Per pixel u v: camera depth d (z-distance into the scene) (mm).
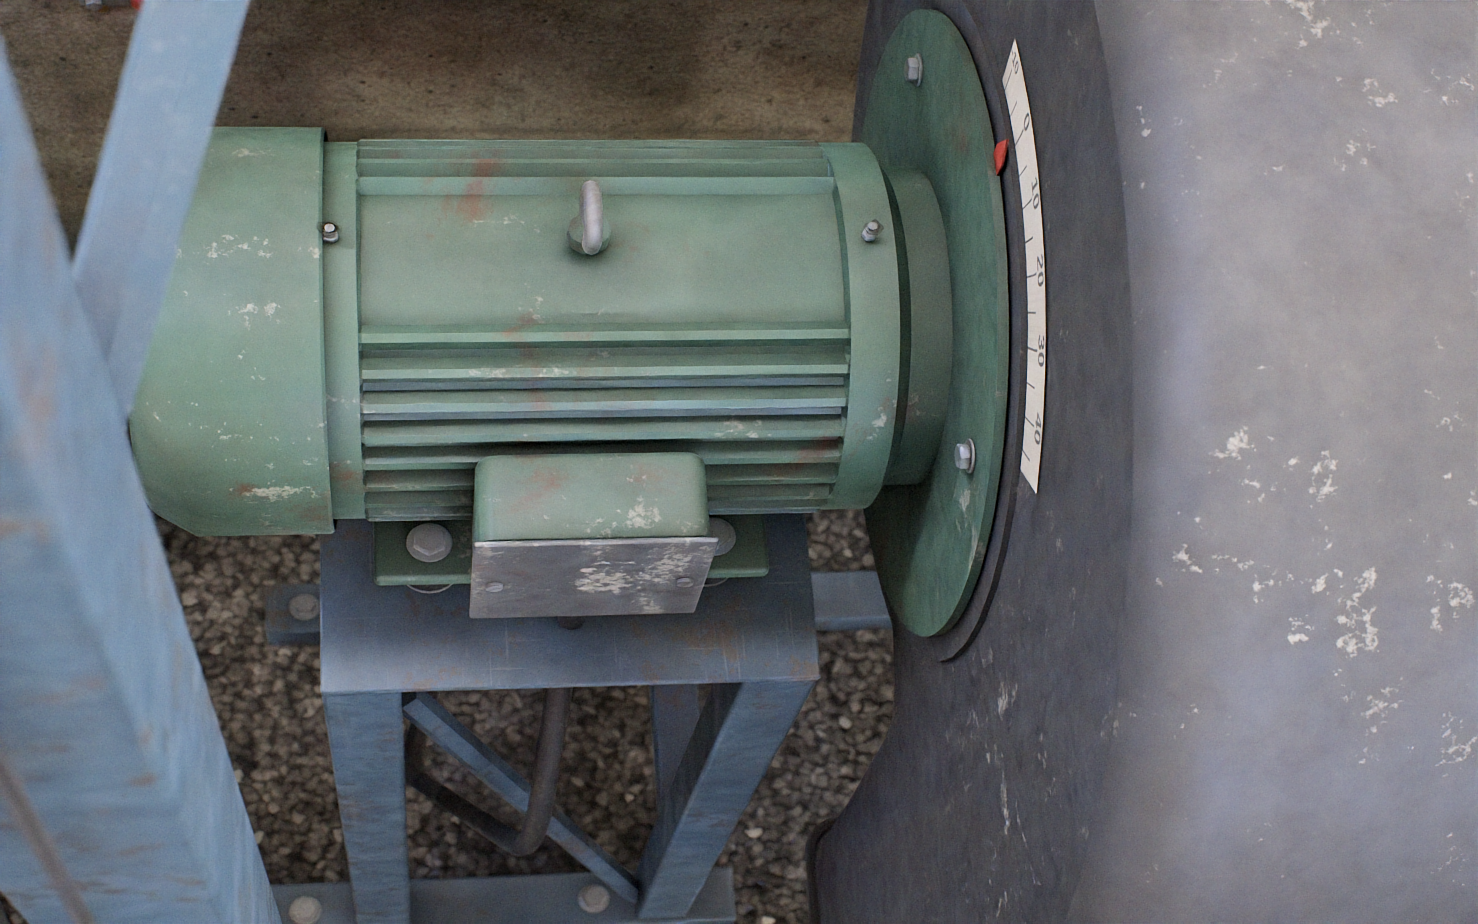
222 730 2418
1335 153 1044
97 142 2026
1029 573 1246
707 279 1331
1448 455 1041
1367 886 1132
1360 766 1084
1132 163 1062
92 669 547
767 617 1548
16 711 576
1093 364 1122
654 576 1364
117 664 552
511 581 1356
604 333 1311
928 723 1498
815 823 2448
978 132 1285
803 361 1333
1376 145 1047
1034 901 1250
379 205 1329
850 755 2485
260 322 1278
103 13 1837
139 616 594
